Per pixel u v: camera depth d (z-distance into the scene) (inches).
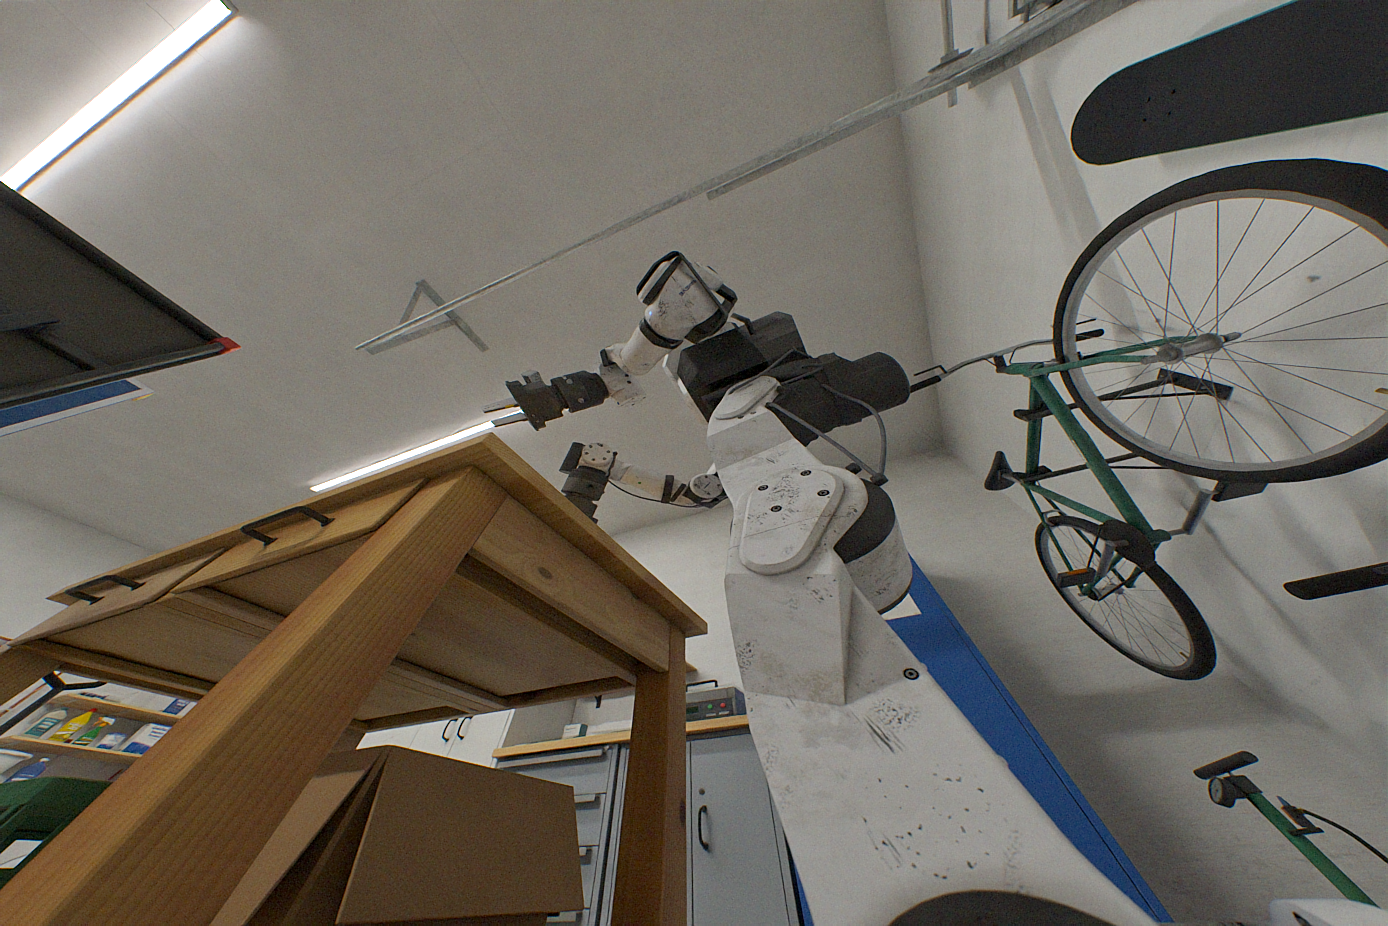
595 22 62.21
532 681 33.31
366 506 21.39
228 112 68.43
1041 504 86.36
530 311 92.55
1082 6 35.72
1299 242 31.85
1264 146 31.21
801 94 68.28
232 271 85.51
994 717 51.47
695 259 85.67
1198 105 30.57
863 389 24.03
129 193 75.87
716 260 85.89
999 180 56.69
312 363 100.36
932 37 56.05
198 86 66.19
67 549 135.04
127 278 44.63
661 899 20.03
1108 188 43.47
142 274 85.57
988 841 6.85
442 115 69.22
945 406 109.20
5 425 43.52
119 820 8.60
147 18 61.04
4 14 60.50
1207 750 53.57
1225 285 37.70
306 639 12.23
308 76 65.65
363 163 73.49
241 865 9.26
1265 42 26.19
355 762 15.40
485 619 25.83
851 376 24.18
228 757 9.79
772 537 12.34
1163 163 37.81
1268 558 45.86
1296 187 20.54
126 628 25.72
